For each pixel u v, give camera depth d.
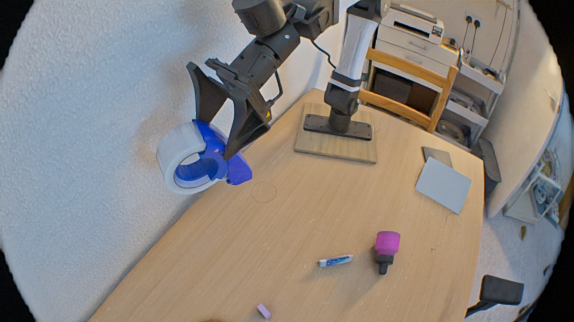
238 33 0.479
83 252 0.326
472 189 0.577
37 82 0.175
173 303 0.394
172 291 0.411
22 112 0.165
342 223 0.525
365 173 0.621
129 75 0.313
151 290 0.406
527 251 1.035
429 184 0.576
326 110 0.781
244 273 0.448
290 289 0.428
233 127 0.323
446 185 0.559
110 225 0.377
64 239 0.282
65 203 0.275
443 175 0.571
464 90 1.577
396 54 1.497
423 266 0.443
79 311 0.319
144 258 0.453
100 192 0.339
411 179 0.607
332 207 0.553
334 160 0.650
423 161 0.651
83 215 0.315
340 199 0.568
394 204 0.555
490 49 1.252
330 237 0.503
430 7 1.379
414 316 0.370
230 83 0.289
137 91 0.339
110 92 0.295
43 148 0.218
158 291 0.407
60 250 0.274
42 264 0.231
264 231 0.513
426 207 0.546
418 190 0.580
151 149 0.414
